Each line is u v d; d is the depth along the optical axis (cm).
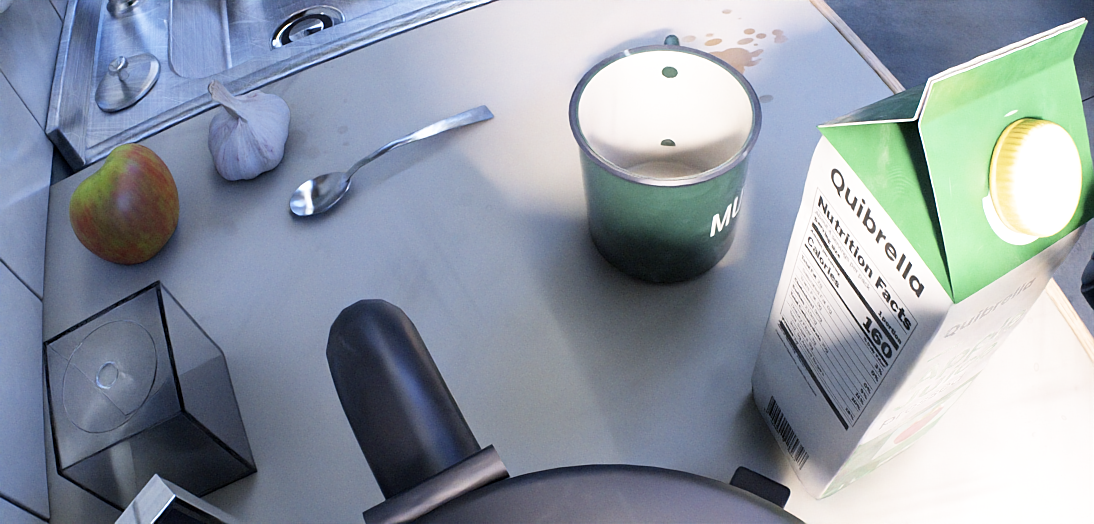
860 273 22.6
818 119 46.3
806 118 46.4
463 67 51.5
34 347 41.5
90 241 41.2
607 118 40.6
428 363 17.2
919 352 20.9
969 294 18.4
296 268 44.0
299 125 50.3
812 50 49.6
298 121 50.6
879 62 48.7
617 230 38.2
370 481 36.7
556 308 41.0
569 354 39.5
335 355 17.4
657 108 41.4
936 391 26.1
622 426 37.1
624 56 38.0
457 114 48.3
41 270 45.5
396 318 18.2
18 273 42.1
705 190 34.5
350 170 46.2
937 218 18.7
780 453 35.5
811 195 23.9
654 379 38.3
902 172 19.6
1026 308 23.4
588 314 40.6
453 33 53.6
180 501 18.6
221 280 44.1
